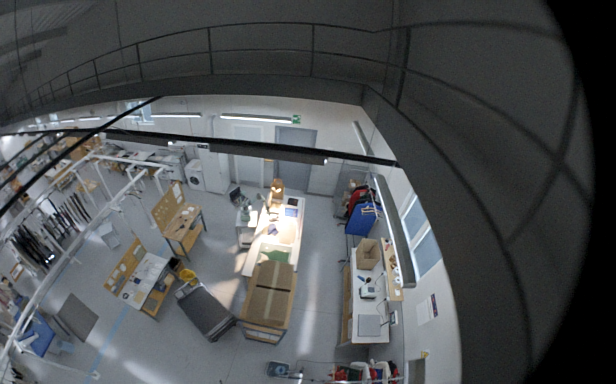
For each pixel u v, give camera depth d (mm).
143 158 6349
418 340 1394
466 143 1306
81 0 2411
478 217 542
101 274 3743
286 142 5417
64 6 2700
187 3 3592
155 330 2915
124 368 2136
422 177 1124
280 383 2214
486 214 509
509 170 774
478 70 1041
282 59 4034
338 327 2961
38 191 6297
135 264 3134
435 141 1274
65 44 4722
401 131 1509
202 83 3433
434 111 2055
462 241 624
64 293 3072
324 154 2249
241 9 3518
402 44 2807
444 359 833
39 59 5356
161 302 3255
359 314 2364
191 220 4152
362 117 4288
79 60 5096
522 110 553
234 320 2987
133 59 4779
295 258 3377
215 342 2851
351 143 4756
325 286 3710
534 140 224
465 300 468
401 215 2979
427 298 1597
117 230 4918
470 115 1309
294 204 4472
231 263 4269
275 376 2164
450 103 1665
